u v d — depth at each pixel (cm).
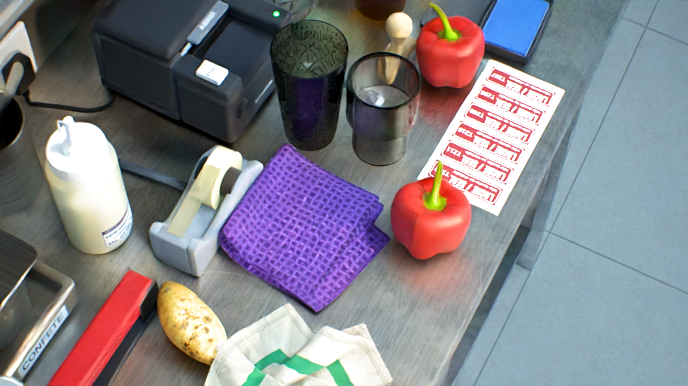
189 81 120.5
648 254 225.6
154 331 113.7
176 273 117.6
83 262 118.1
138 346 112.7
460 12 139.3
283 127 128.8
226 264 118.4
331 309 115.6
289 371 108.4
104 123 128.7
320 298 115.5
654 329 215.8
